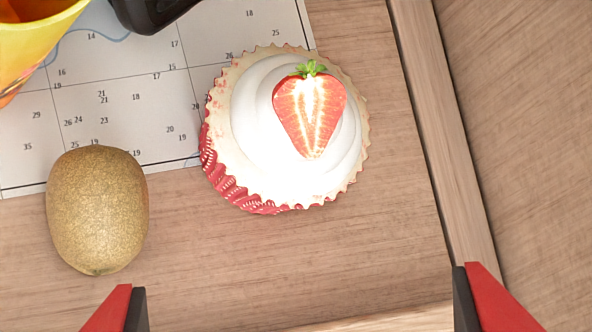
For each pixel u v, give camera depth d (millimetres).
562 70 654
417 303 701
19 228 655
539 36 667
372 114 719
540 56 668
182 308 667
